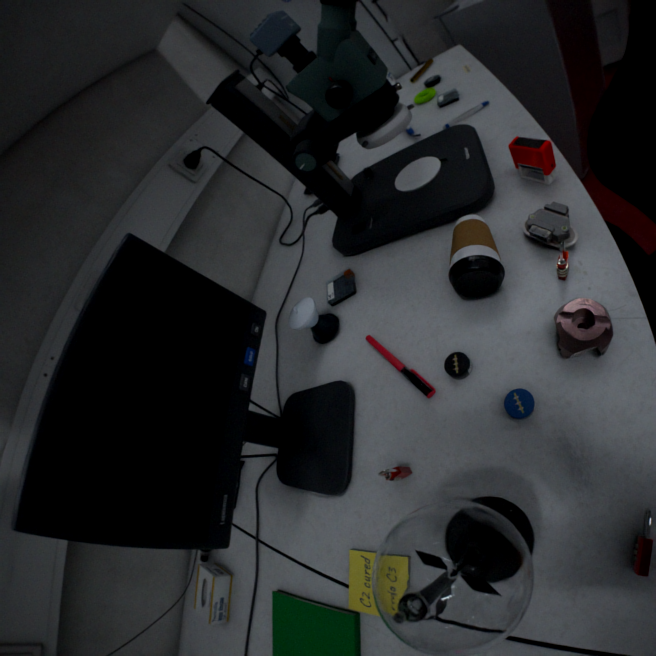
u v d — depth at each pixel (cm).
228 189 75.5
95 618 30.1
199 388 27.4
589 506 16.0
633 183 30.4
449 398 29.8
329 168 47.3
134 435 21.0
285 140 40.6
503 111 40.5
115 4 27.5
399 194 46.1
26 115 30.2
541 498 19.2
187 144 58.2
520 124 36.6
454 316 33.5
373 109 32.2
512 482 21.6
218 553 43.5
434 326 35.0
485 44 65.3
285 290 65.1
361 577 25.7
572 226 26.0
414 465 29.1
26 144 34.2
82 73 36.9
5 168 31.5
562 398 21.5
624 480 14.9
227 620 33.9
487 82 47.3
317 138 38.7
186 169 56.4
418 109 62.1
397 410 33.7
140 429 21.6
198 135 60.9
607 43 75.7
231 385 30.5
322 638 23.6
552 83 61.9
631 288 19.5
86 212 45.4
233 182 77.2
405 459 30.1
